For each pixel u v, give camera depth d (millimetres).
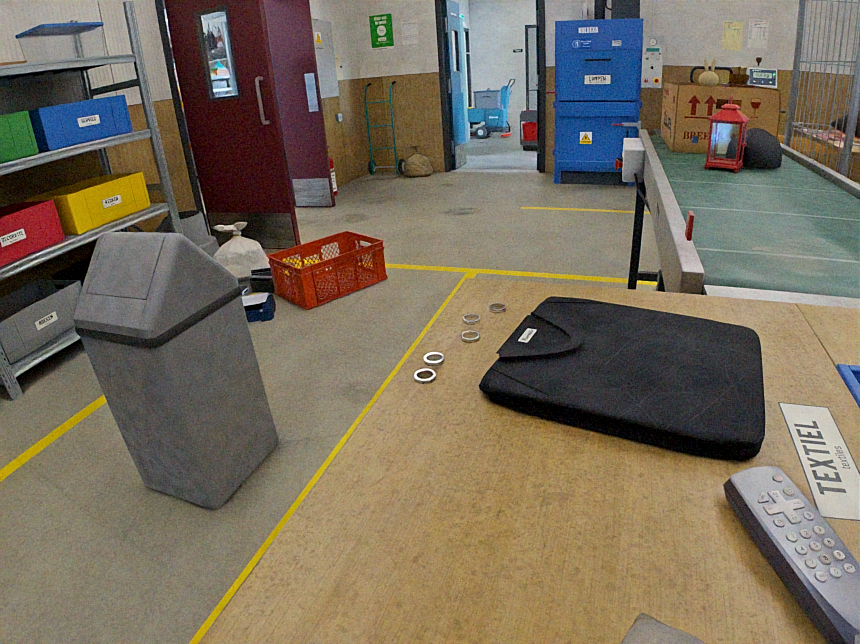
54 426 1981
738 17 4636
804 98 4753
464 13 9986
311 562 335
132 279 1293
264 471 1700
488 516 364
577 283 2968
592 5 5067
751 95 1607
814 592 256
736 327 545
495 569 322
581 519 354
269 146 3551
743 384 447
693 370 474
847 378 466
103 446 1851
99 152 3041
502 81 10727
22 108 2506
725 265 766
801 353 523
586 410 435
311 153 4913
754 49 4722
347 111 6057
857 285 672
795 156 1610
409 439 449
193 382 1390
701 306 643
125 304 1278
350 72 6009
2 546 1387
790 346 538
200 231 3464
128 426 1483
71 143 2404
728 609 276
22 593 1235
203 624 1181
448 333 623
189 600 1245
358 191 5742
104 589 1267
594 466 401
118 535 1448
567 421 449
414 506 378
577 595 299
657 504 359
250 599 310
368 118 6477
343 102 5943
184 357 1350
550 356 525
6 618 1156
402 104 6253
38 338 2350
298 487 1624
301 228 4481
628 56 4627
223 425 1523
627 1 4523
